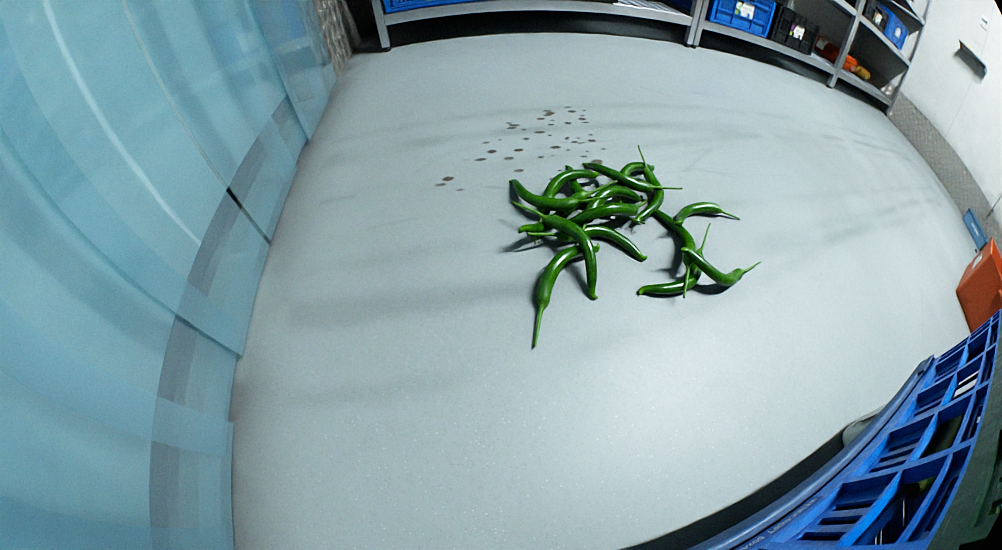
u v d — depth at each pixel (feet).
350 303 1.437
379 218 1.727
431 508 0.942
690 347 1.214
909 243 1.361
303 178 2.003
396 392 1.200
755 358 1.137
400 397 1.188
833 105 2.961
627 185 1.640
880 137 2.618
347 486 0.982
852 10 1.938
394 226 1.686
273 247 1.667
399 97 2.540
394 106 2.450
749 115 2.350
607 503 0.909
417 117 2.308
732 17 2.862
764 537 0.364
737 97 2.565
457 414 1.144
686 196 1.715
